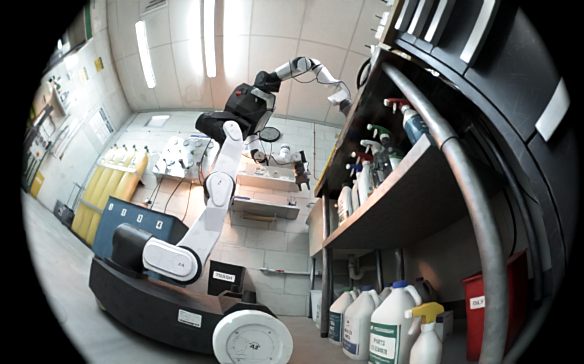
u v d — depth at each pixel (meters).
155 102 2.196
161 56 1.531
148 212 1.002
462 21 0.118
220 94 2.258
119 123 1.971
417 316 0.224
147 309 0.231
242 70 1.961
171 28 1.217
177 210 1.555
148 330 0.198
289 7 1.262
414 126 0.339
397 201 0.442
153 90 1.986
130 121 2.143
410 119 0.354
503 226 0.352
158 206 1.516
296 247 1.608
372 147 0.629
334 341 0.516
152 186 1.621
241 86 1.019
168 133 2.119
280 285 1.380
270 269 1.420
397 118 0.646
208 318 0.306
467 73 0.158
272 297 1.304
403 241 0.810
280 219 1.742
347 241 0.772
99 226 0.767
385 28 0.363
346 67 1.892
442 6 0.125
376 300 0.450
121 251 0.340
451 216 0.544
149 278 0.466
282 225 1.710
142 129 2.079
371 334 0.335
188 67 1.801
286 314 1.233
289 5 1.239
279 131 2.412
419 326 0.257
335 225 1.135
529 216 0.198
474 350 0.104
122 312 0.182
